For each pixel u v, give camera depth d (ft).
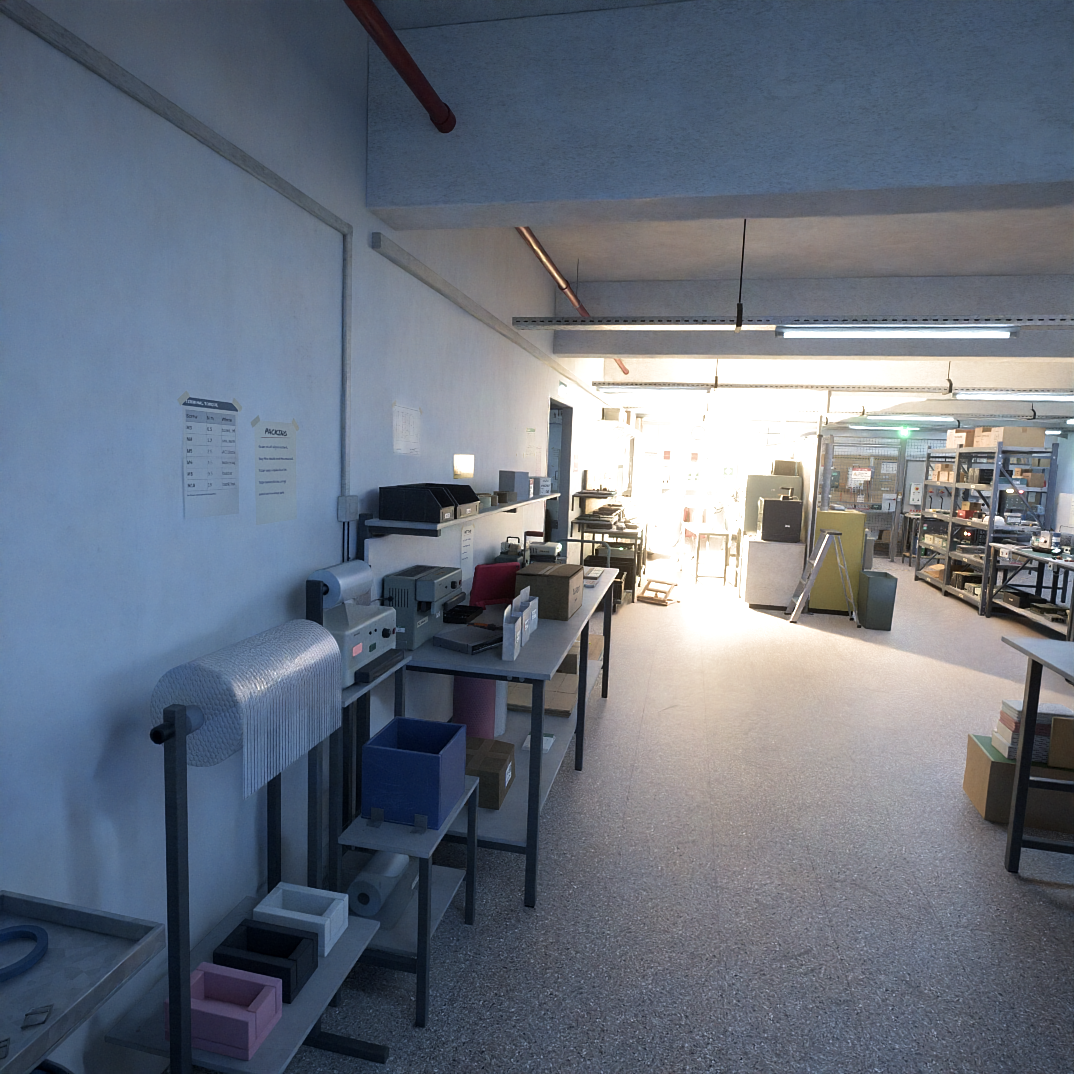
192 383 5.533
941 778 12.241
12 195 4.004
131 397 4.940
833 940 7.963
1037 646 8.836
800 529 25.265
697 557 30.018
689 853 9.611
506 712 12.377
